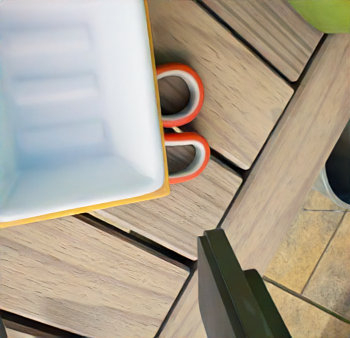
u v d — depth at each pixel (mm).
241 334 84
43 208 185
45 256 249
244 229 309
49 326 271
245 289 93
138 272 278
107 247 265
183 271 294
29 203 185
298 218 1313
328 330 1474
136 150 207
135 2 188
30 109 203
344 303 1483
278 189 315
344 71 321
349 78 325
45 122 206
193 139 261
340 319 1494
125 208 265
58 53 205
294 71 303
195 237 292
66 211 202
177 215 282
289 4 290
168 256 292
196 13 259
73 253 256
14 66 199
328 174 1240
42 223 245
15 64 199
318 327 1449
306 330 1425
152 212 274
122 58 201
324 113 320
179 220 284
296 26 296
